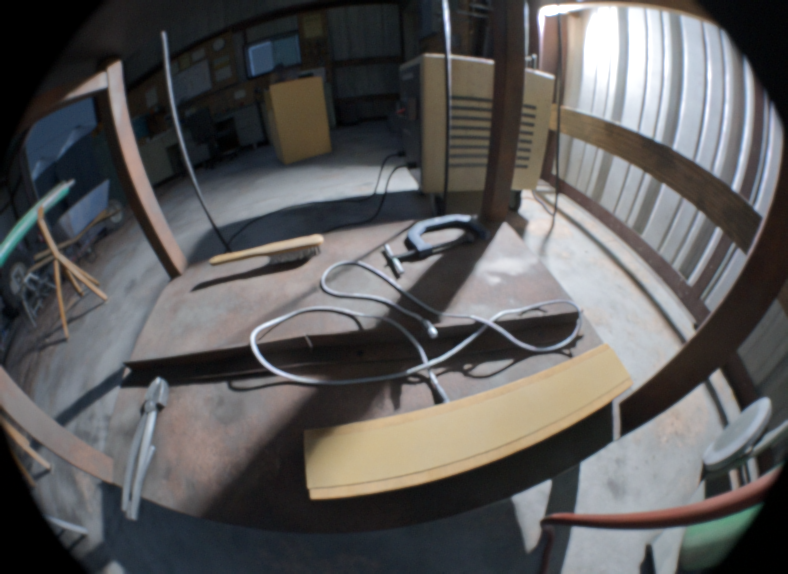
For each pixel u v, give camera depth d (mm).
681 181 401
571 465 202
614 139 622
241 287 444
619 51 449
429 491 207
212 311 399
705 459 193
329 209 1120
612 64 533
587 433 225
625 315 588
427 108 663
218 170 2418
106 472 132
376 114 3840
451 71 578
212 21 1662
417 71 596
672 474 237
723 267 368
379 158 1750
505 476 209
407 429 213
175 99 2361
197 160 2844
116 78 133
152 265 940
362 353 327
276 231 1009
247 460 223
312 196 1264
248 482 204
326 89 2891
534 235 901
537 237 891
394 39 2856
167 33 1343
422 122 701
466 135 742
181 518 248
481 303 388
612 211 911
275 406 277
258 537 268
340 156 1902
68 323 639
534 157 823
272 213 1157
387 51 3011
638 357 482
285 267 480
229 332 363
